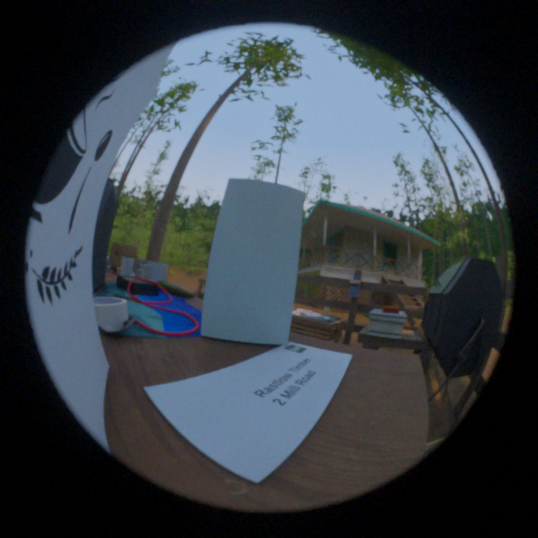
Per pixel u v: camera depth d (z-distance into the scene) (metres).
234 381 0.136
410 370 0.143
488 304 0.199
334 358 0.211
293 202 0.280
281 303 0.263
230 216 0.262
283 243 0.271
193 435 0.055
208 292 0.248
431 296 0.700
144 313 0.267
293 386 0.139
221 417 0.082
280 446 0.059
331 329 1.950
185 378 0.124
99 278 0.282
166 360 0.144
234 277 0.254
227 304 0.250
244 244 0.260
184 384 0.110
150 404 0.070
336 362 0.197
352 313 2.387
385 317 1.538
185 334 0.228
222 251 0.256
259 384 0.138
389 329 1.498
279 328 0.260
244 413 0.091
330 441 0.062
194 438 0.053
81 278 0.062
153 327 0.220
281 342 0.258
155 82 0.052
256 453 0.051
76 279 0.054
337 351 0.249
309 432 0.075
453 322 0.369
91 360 0.052
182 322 0.287
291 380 0.150
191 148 3.298
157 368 0.122
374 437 0.053
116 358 0.101
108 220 0.289
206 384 0.120
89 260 0.077
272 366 0.180
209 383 0.123
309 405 0.107
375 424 0.069
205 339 0.238
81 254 0.062
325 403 0.108
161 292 0.534
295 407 0.104
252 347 0.242
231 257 0.256
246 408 0.098
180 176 3.306
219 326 0.246
